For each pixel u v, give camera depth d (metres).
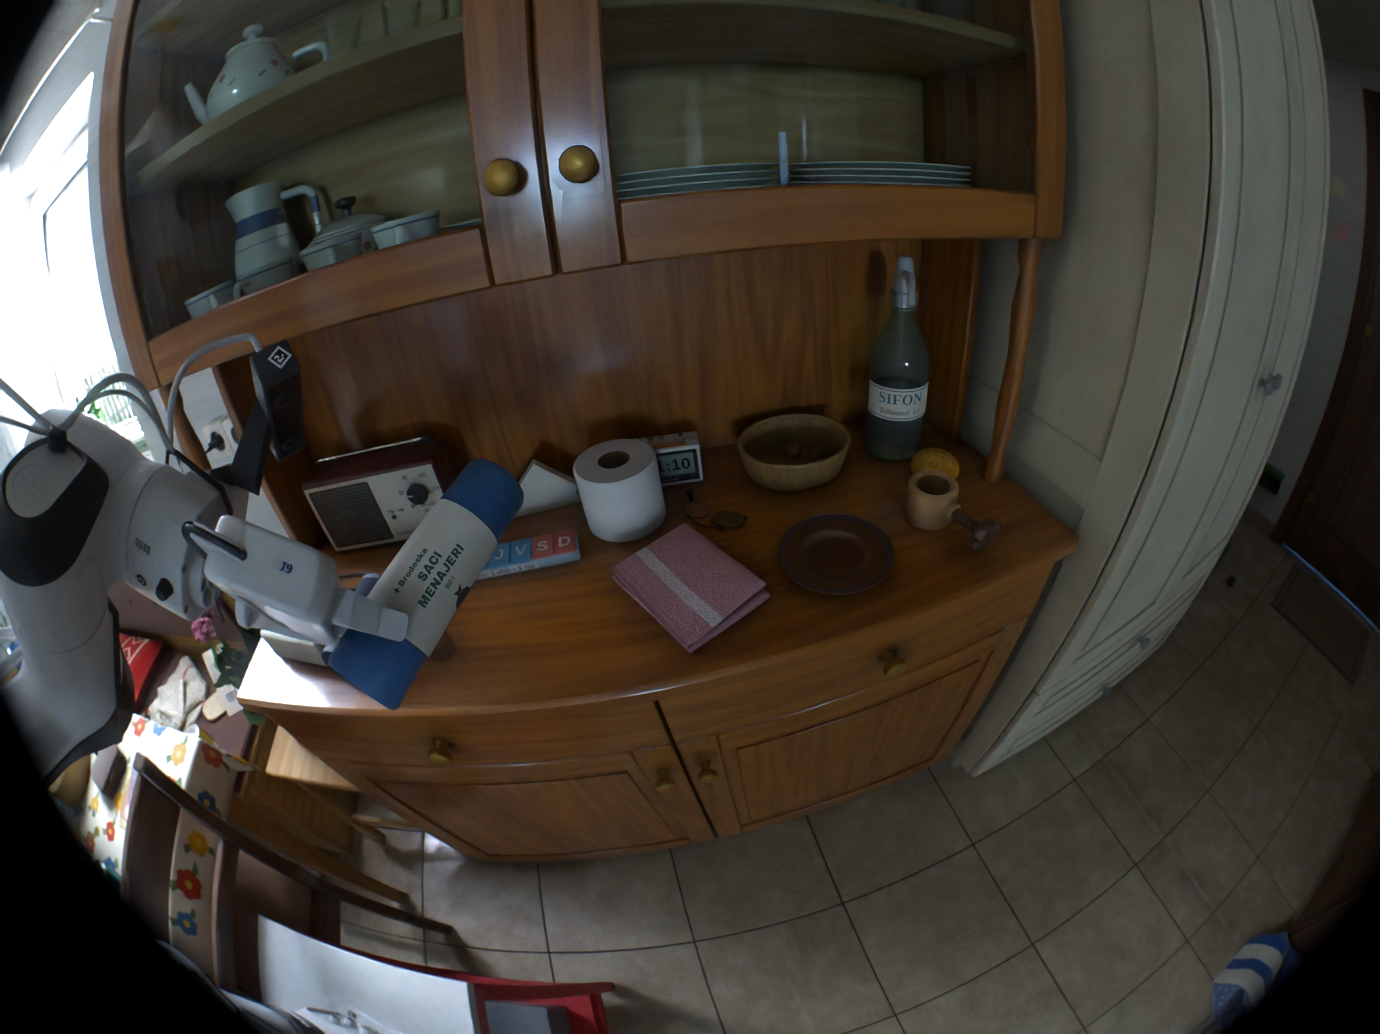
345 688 0.367
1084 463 0.548
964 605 0.544
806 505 0.665
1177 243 0.357
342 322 0.329
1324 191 0.400
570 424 0.731
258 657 0.365
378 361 0.600
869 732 0.659
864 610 0.490
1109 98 0.380
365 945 0.356
